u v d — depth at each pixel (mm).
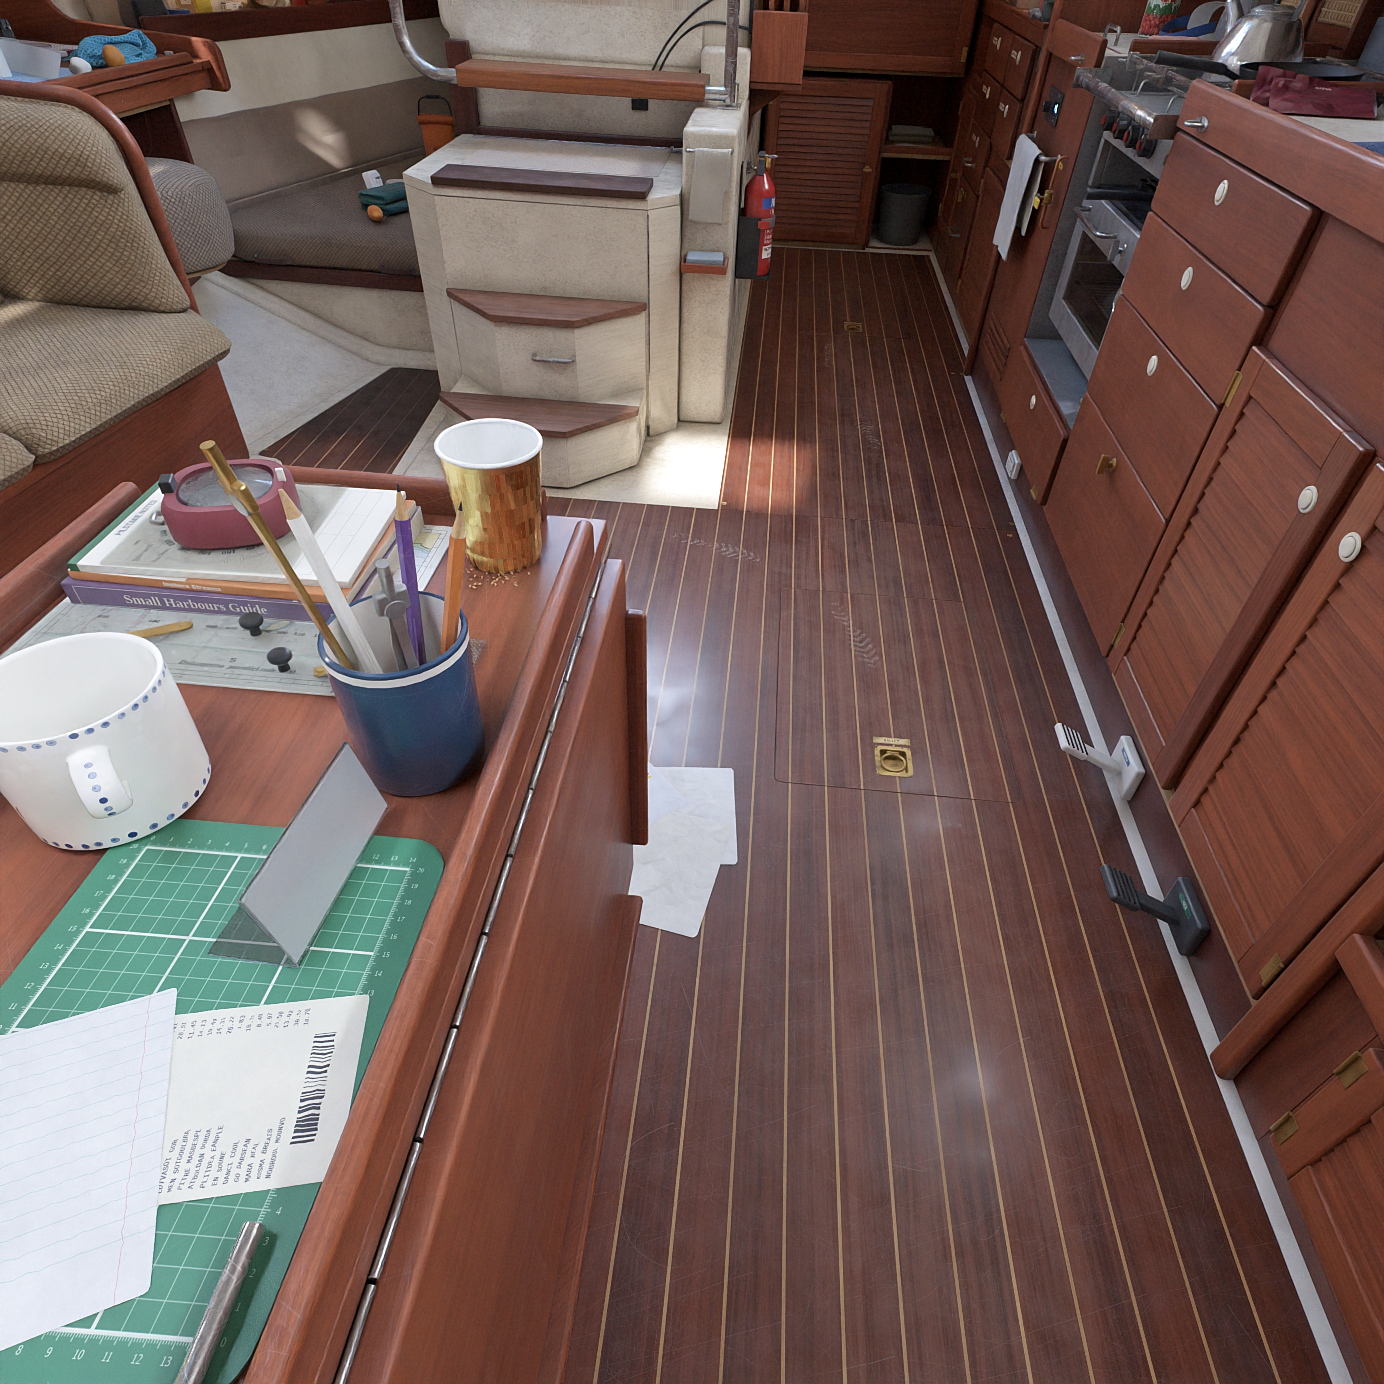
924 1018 1203
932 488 2344
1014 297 2491
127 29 2614
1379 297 1014
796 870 1381
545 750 558
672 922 1300
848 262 3864
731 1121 1091
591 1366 909
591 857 682
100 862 459
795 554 2076
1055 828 1466
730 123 2164
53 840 459
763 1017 1195
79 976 411
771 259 3861
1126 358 1641
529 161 2357
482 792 467
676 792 1491
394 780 490
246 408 2468
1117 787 1518
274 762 519
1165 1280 987
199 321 1935
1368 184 1026
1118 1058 1173
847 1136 1083
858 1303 957
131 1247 331
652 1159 1056
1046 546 2035
